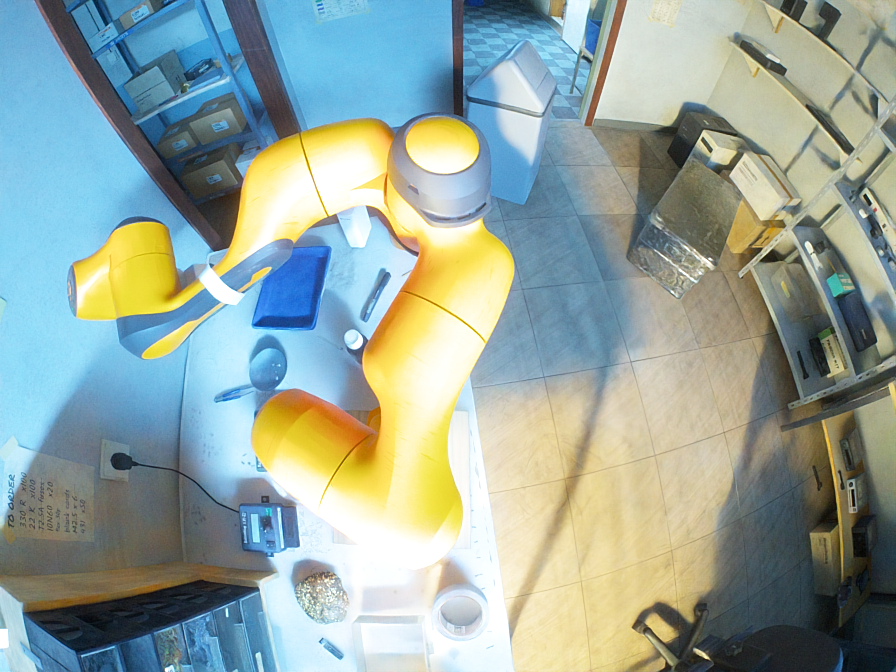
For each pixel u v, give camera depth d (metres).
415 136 0.281
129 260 0.291
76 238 0.421
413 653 0.532
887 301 0.890
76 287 0.267
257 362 0.751
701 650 0.685
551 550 1.243
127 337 0.289
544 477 1.359
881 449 0.921
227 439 0.701
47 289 0.354
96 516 0.394
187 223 0.825
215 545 0.606
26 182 0.268
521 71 1.190
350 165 0.338
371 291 0.837
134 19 0.738
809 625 0.882
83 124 0.377
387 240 0.896
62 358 0.388
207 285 0.323
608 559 1.212
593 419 1.444
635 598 1.132
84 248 0.446
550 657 1.057
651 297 1.670
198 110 1.450
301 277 0.855
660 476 1.332
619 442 1.401
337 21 1.364
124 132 0.505
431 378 0.317
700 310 1.639
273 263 0.358
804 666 0.325
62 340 0.391
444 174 0.285
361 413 0.707
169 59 1.081
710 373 1.502
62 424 0.368
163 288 0.321
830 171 1.098
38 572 0.214
